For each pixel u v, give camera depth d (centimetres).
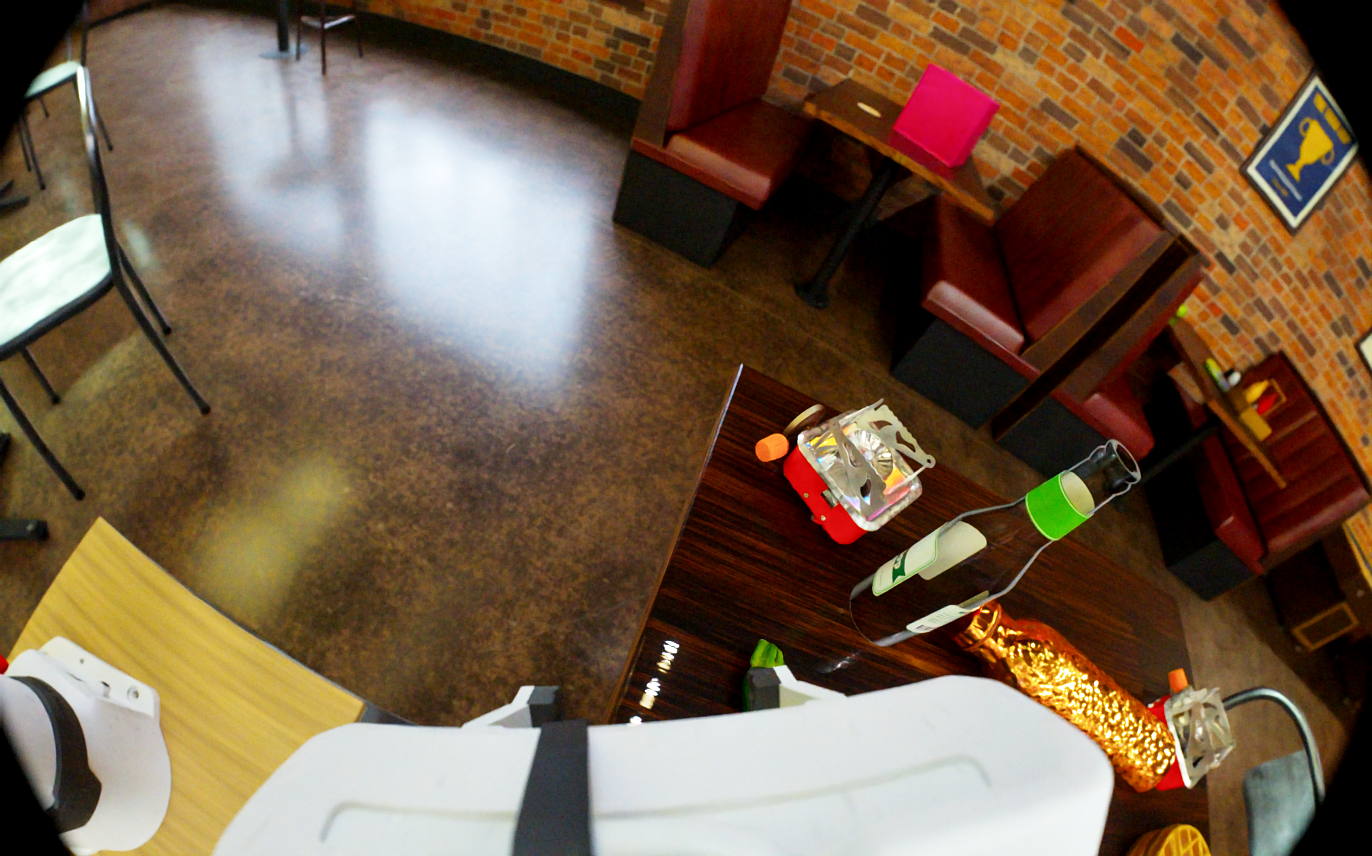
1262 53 108.5
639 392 147.5
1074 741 7.7
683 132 167.5
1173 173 170.7
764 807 8.9
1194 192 169.7
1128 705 30.2
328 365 118.9
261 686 34.4
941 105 147.5
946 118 148.9
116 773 20.6
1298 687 181.6
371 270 143.4
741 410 46.7
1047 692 31.2
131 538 75.9
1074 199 165.0
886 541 42.7
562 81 274.7
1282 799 41.2
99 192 48.4
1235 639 180.6
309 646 81.4
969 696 11.4
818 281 203.6
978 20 173.2
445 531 105.2
